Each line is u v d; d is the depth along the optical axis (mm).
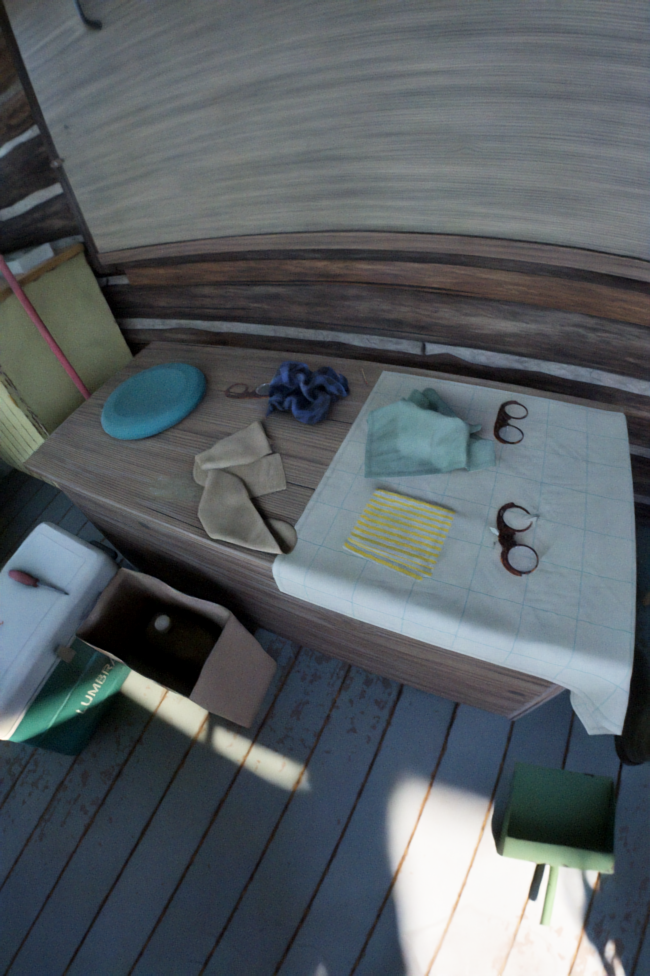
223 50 521
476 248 645
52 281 988
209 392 873
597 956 450
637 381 769
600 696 410
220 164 705
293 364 791
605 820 634
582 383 834
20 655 727
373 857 680
